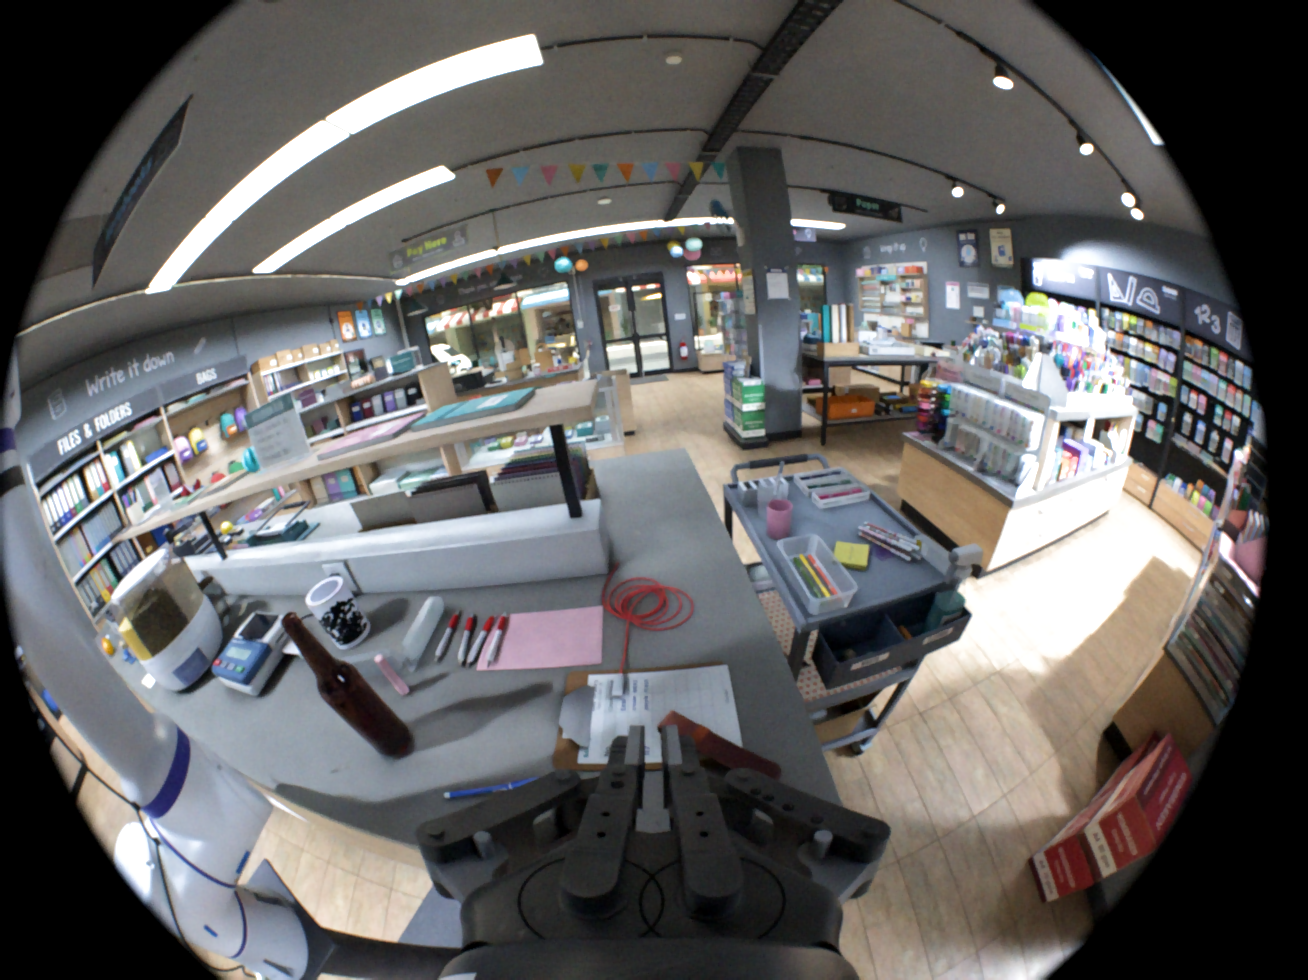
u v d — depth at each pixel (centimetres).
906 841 62.8
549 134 192.7
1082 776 38.9
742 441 355.7
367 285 470.6
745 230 286.1
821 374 527.5
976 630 125.3
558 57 102.3
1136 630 64.7
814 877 5.2
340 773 35.3
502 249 530.4
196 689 41.4
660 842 7.0
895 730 101.0
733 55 105.0
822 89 125.4
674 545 81.4
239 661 45.7
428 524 80.9
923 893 43.6
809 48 85.7
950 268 389.0
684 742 13.5
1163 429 96.3
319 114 75.5
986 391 141.3
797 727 40.0
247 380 287.7
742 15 68.7
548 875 5.6
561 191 324.8
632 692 49.3
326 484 269.0
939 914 33.7
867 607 58.5
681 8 67.8
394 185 197.3
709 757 37.1
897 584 63.0
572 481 71.0
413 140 145.8
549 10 63.5
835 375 513.4
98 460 83.1
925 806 70.6
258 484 55.5
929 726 96.5
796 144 220.2
